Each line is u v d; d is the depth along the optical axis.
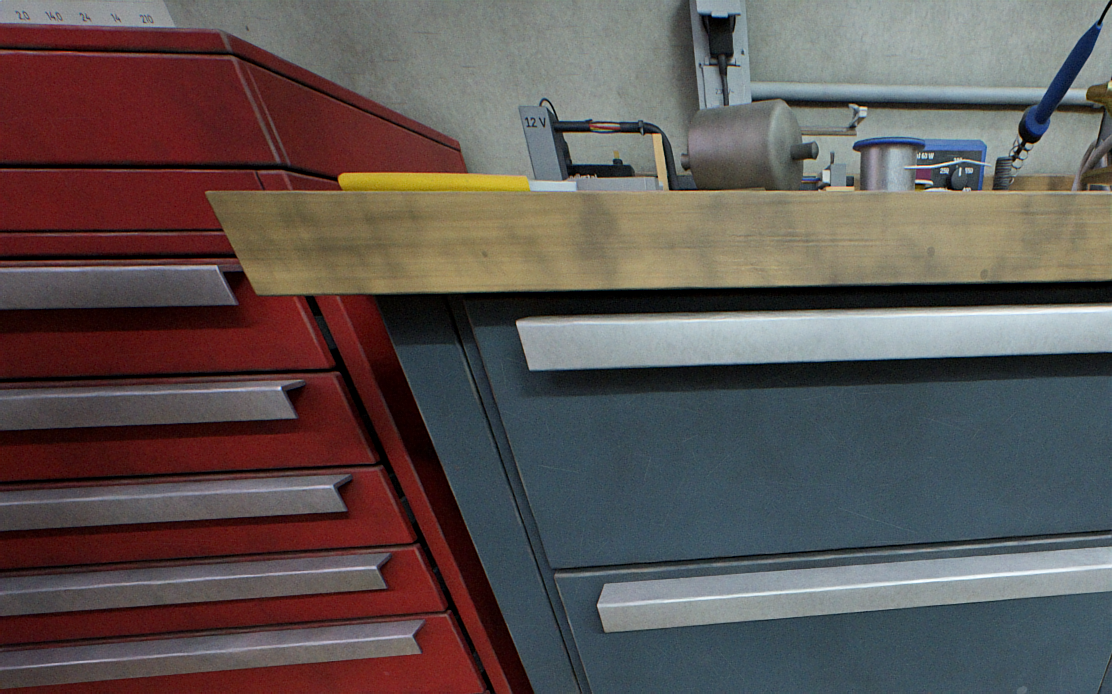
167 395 0.449
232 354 0.466
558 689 0.503
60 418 0.448
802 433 0.388
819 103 0.762
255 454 0.510
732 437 0.383
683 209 0.286
